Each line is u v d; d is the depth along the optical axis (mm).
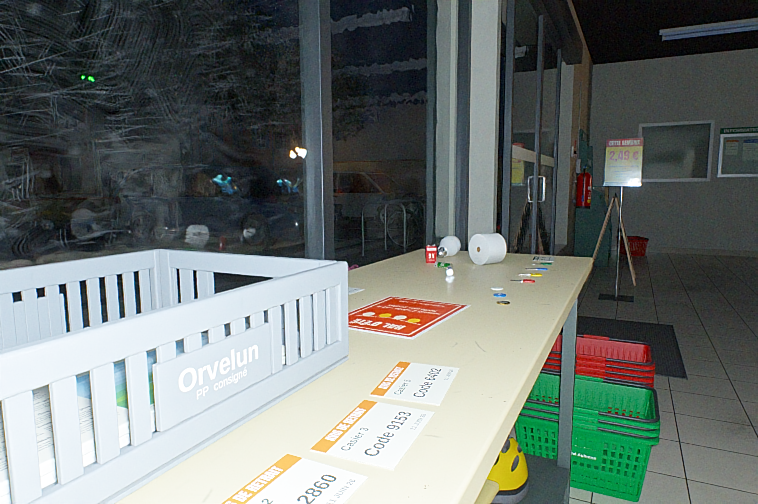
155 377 347
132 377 330
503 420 451
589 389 1985
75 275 586
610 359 2121
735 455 2010
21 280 534
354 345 656
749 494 1757
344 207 13466
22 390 268
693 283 5489
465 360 597
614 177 4669
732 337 3552
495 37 2637
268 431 427
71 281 582
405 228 7445
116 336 315
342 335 567
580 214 6672
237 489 345
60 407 288
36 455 278
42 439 355
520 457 1355
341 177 13558
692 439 2137
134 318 329
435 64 2825
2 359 258
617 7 5474
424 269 1247
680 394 2595
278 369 469
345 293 568
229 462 379
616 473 1786
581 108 6776
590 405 1983
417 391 505
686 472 1893
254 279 5882
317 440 411
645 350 2331
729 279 5706
